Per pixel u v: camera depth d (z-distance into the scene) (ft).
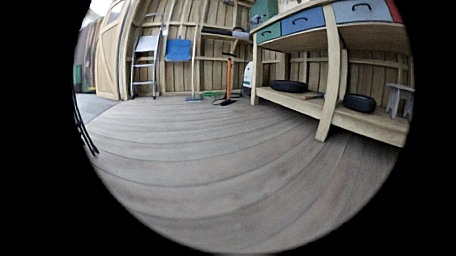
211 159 1.183
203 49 5.060
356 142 0.978
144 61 3.514
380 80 1.030
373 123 0.558
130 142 0.849
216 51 5.346
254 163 1.164
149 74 3.762
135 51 2.796
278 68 5.289
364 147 0.719
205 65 5.183
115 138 0.653
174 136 1.527
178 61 4.468
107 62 1.673
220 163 1.130
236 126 2.237
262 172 0.992
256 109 3.382
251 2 5.796
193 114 2.648
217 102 3.948
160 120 1.952
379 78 1.065
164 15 3.407
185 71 4.721
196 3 4.250
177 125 1.934
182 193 0.517
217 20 5.045
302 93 2.755
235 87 6.200
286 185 0.729
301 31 1.842
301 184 0.685
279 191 0.662
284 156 1.259
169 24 3.713
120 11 1.405
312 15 1.463
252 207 0.487
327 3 1.074
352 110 1.136
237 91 6.045
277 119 2.618
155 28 3.488
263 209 0.451
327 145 1.270
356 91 1.917
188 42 4.248
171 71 4.360
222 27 5.050
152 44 3.305
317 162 0.967
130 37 2.505
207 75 5.312
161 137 1.373
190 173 0.846
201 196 0.559
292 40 2.463
